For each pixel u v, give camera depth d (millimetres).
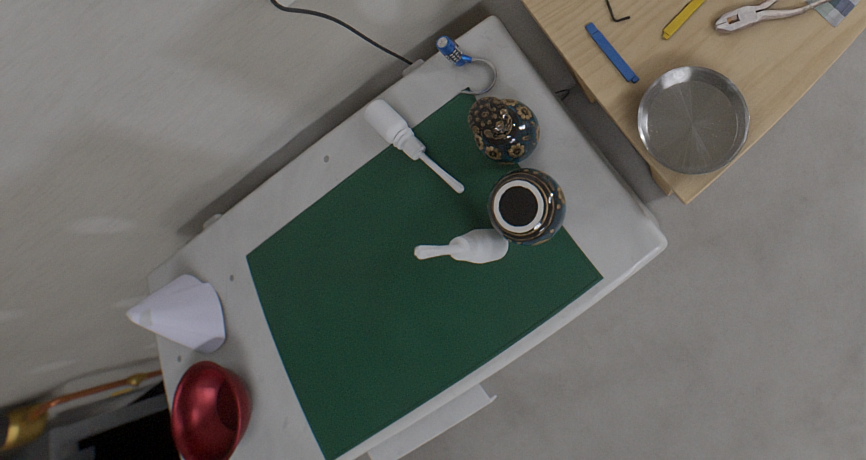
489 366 422
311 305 438
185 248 453
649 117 553
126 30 320
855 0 653
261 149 620
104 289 448
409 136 568
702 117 551
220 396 338
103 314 470
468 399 406
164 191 475
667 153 527
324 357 399
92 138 332
